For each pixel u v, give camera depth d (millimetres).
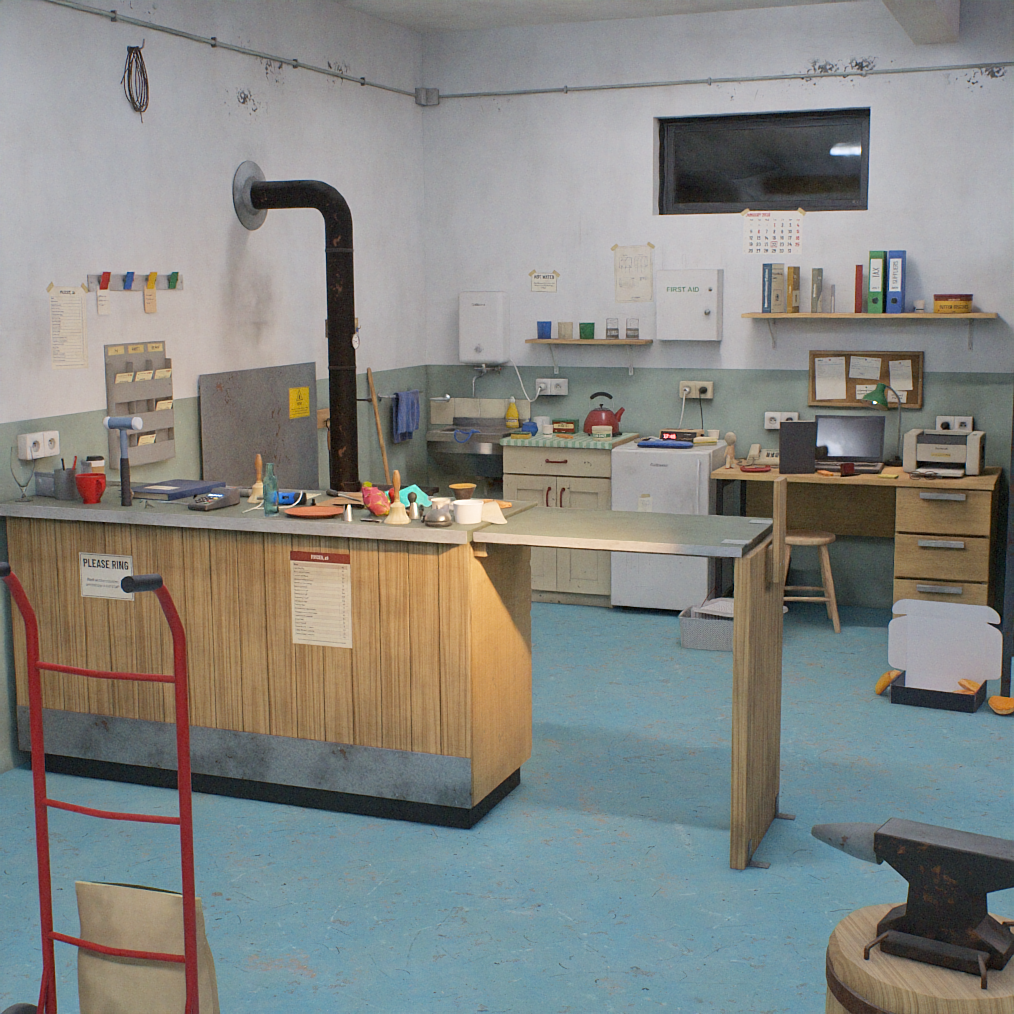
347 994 3540
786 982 3581
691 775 5072
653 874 4235
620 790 4929
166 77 5865
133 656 4925
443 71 8035
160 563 4833
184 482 5286
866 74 7234
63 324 5343
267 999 3518
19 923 3947
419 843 4482
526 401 8127
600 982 3589
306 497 4910
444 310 8234
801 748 5351
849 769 5119
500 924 3916
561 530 4426
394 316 7902
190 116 6033
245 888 4161
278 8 6638
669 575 7391
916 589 6882
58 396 5338
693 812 4722
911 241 7281
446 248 8177
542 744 5422
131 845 4485
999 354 7208
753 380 7663
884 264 7151
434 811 4626
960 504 6755
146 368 5823
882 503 7453
